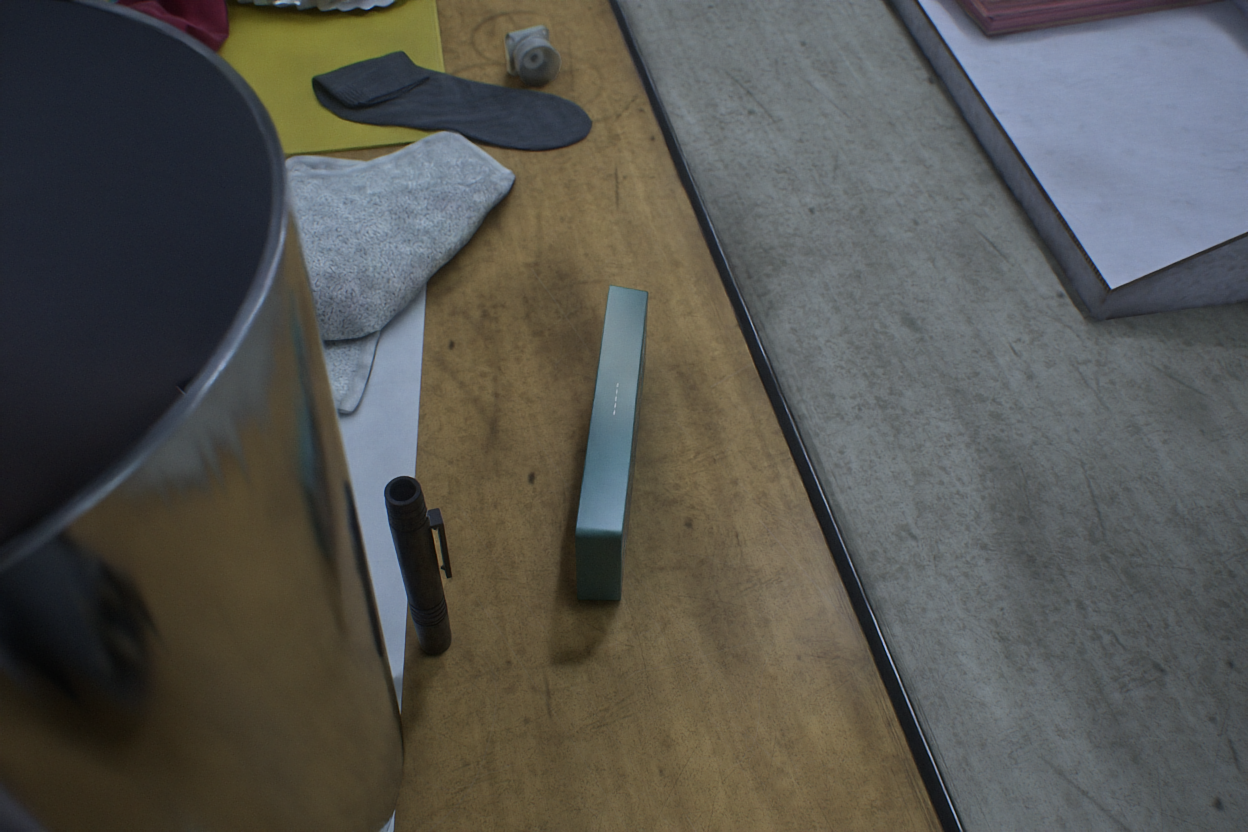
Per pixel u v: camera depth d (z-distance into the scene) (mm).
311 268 593
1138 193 724
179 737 268
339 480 317
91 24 315
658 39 839
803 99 792
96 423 447
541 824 462
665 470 580
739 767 479
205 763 285
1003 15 829
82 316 407
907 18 853
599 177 734
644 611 527
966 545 553
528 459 584
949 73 796
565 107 779
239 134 308
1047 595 535
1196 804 471
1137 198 720
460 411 604
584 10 864
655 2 873
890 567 544
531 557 545
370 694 388
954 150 757
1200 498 573
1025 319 654
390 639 516
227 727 284
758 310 656
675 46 833
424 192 665
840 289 669
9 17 320
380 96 773
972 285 672
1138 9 858
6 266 386
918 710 497
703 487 574
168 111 327
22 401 428
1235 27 853
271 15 849
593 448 513
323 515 300
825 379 622
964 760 482
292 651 300
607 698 499
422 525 430
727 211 713
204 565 241
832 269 680
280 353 248
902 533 557
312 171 689
